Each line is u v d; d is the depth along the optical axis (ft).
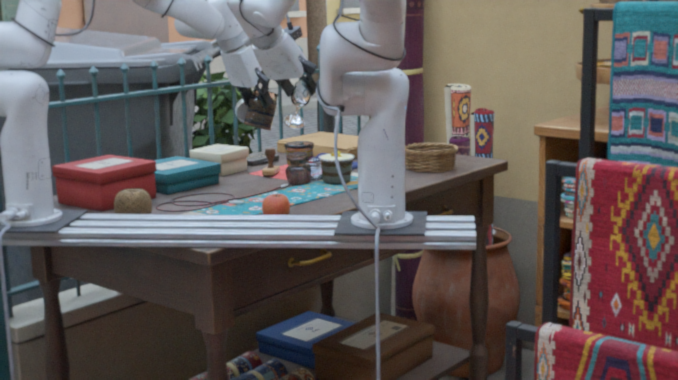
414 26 10.941
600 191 5.234
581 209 5.321
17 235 6.420
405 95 6.096
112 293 8.729
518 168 10.884
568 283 9.044
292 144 8.822
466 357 9.444
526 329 5.246
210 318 6.445
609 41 9.928
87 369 8.556
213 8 7.395
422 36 11.065
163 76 10.216
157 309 9.112
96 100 8.519
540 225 9.038
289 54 6.919
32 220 6.476
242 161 8.818
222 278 6.448
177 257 6.402
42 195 6.518
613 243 5.240
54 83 10.195
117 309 8.745
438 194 8.454
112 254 7.140
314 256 7.225
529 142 10.735
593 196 5.265
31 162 6.430
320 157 8.152
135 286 7.027
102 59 10.244
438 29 11.242
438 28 11.239
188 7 7.243
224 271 6.455
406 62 11.028
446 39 11.195
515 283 10.417
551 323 5.219
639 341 5.242
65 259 7.556
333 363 8.853
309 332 9.618
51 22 6.510
